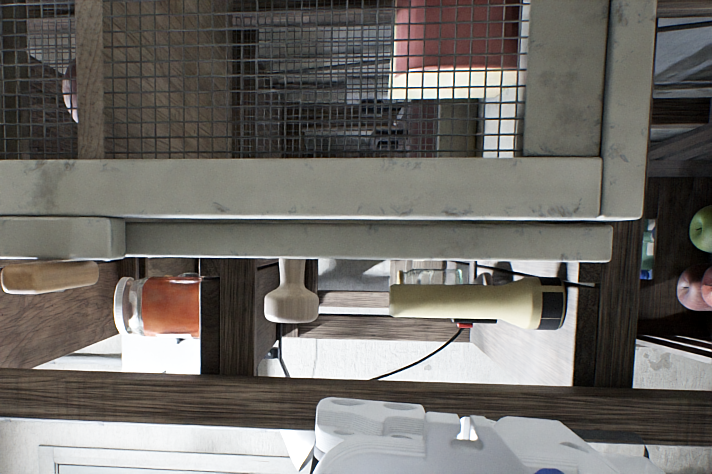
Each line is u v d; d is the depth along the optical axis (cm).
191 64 47.6
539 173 29.1
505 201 29.3
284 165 30.3
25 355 100.9
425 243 32.5
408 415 13.1
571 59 28.8
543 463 11.3
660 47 103.0
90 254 31.8
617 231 69.4
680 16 66.0
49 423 228.5
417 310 76.6
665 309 123.6
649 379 204.4
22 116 64.3
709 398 66.2
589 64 28.7
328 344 214.8
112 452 225.3
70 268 32.8
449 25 40.1
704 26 85.4
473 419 11.6
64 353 114.5
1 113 64.4
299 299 34.0
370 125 132.2
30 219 31.9
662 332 122.2
